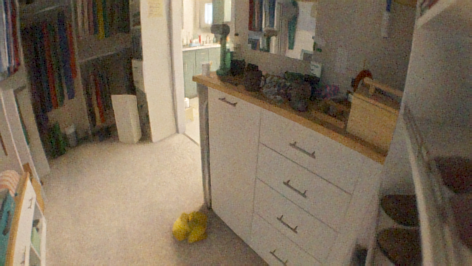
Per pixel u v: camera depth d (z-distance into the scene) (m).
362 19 0.778
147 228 1.388
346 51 0.893
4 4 0.613
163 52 2.198
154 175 1.921
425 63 0.332
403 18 0.612
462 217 0.088
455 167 0.138
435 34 0.287
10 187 0.642
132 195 1.657
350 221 0.678
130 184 1.774
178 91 2.457
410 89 0.386
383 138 0.538
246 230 1.250
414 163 0.223
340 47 0.916
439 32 0.275
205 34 4.177
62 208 1.356
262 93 0.952
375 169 0.561
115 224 1.363
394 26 0.660
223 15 3.985
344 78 0.948
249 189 1.115
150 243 1.283
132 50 2.311
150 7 1.879
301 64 1.128
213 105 1.165
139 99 2.610
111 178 1.812
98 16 1.906
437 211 0.113
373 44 0.773
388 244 0.320
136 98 2.355
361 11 0.768
